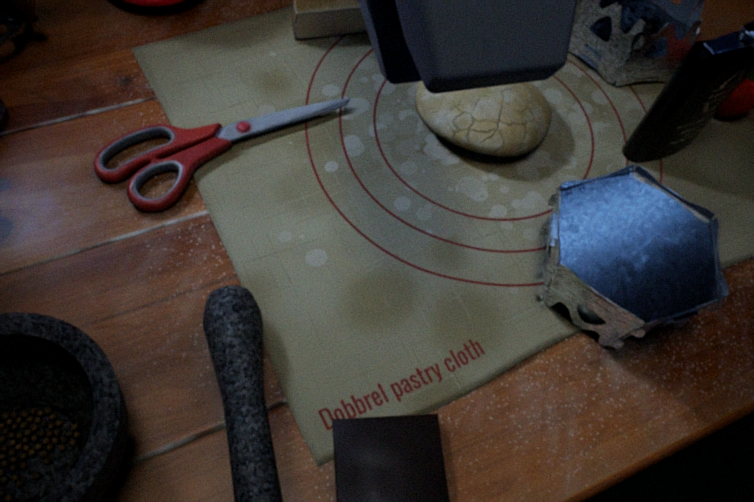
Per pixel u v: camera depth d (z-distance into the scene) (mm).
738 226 573
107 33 609
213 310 444
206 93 584
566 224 479
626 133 615
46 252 491
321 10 607
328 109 580
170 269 495
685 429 475
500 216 550
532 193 567
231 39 621
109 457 349
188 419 440
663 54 650
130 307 476
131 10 627
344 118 586
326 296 496
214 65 602
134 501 412
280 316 484
